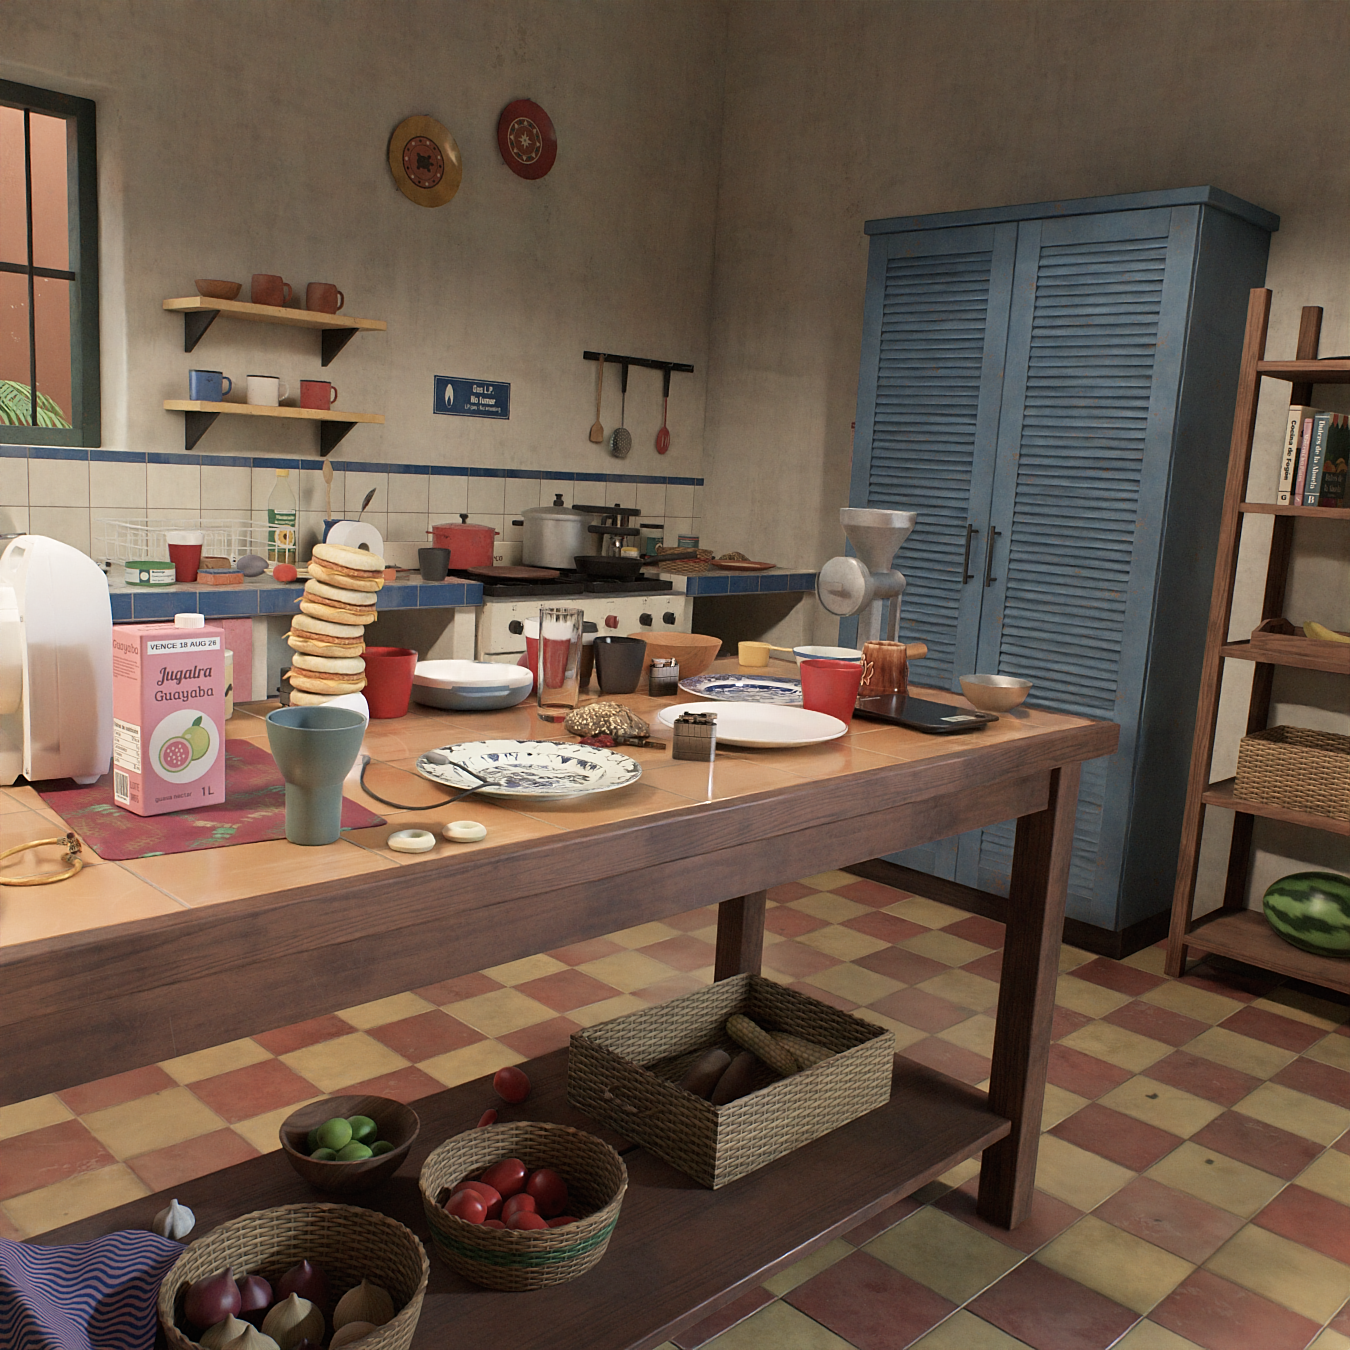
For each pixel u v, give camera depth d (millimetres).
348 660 1742
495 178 4147
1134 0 3693
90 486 3412
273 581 3305
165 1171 2260
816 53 4485
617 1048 2225
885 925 3703
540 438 4438
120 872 1135
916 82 4215
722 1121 1930
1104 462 3404
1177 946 3422
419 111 3920
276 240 3670
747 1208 1903
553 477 4489
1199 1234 2255
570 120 4316
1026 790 2056
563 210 4354
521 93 4165
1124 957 3553
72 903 1054
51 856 1166
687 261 4785
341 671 1726
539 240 4305
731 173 4797
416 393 4068
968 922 3769
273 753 1221
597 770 1549
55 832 1235
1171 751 3556
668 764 1659
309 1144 1913
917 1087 2311
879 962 3420
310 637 1720
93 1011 1043
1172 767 3577
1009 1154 2219
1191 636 3529
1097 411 3406
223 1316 1507
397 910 1170
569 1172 1900
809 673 1951
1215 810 3711
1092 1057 2928
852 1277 2077
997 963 3462
